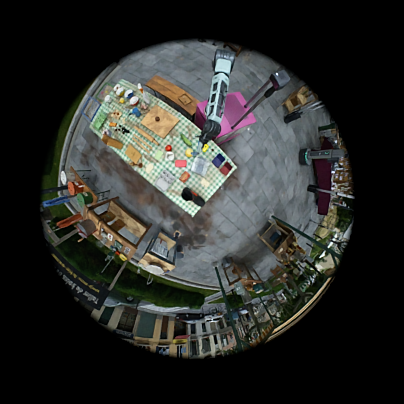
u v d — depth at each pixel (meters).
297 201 2.085
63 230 1.032
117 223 1.279
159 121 0.631
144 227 1.504
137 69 0.641
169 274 2.433
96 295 0.364
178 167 0.807
